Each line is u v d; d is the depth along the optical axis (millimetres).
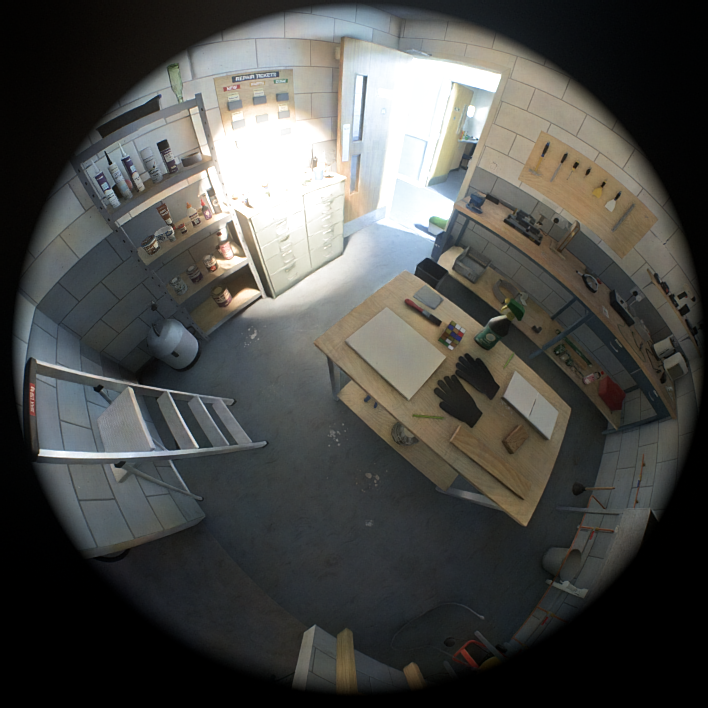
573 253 1388
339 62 897
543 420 696
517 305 634
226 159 1069
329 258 2147
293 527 1139
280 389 1580
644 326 1005
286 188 1302
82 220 566
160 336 1215
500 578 955
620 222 866
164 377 1515
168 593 697
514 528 1149
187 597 728
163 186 709
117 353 1242
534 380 806
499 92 874
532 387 762
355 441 1450
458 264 1953
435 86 1882
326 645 638
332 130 1437
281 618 790
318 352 1745
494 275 2095
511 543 1091
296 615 818
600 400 1472
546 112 768
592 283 1223
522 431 670
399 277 1010
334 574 1003
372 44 746
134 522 554
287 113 1063
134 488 713
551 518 1156
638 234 794
